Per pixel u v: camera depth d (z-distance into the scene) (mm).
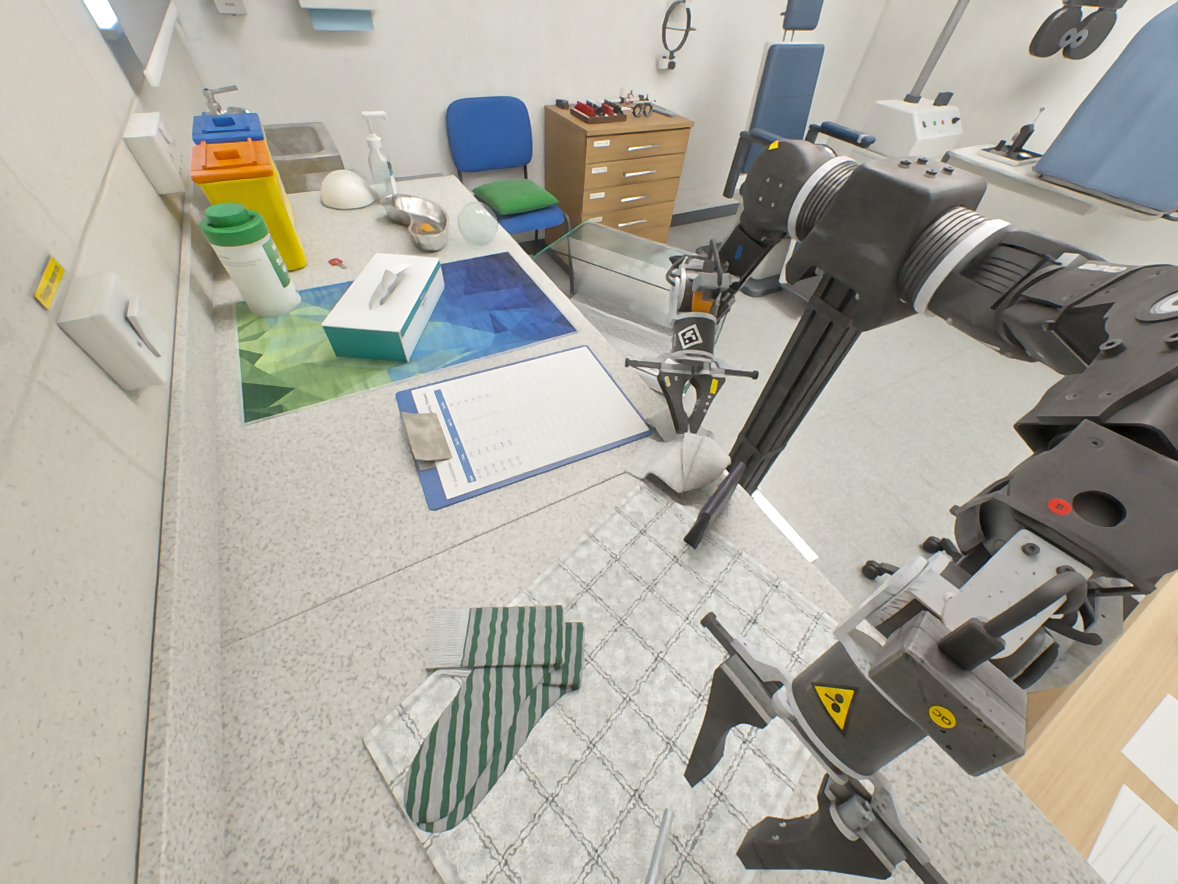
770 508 1074
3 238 355
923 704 163
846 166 512
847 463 1810
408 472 554
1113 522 205
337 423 600
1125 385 219
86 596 305
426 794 343
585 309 2364
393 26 1791
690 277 557
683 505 547
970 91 2634
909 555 1543
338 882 314
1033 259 381
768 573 490
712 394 559
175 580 380
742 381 2117
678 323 567
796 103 2331
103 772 270
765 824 278
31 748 236
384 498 527
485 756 361
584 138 2041
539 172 2496
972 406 2103
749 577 485
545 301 833
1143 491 200
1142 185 1686
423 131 2089
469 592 458
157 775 294
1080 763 544
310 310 766
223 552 470
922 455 1868
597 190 2236
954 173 453
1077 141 1789
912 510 1673
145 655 338
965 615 204
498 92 2129
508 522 517
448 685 397
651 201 2445
